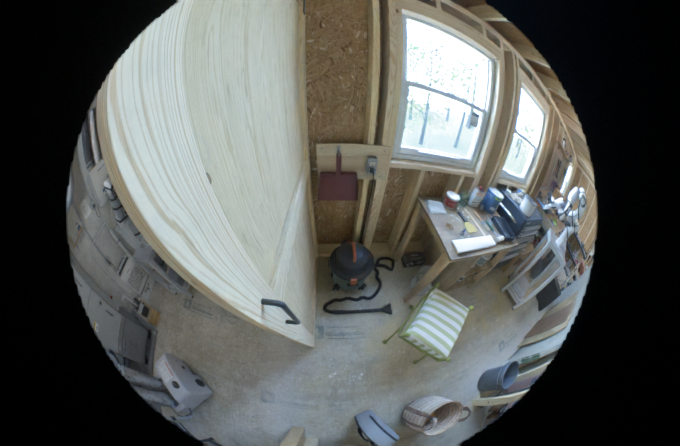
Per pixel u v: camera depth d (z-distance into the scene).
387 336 1.060
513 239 0.740
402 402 0.564
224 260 0.175
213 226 0.157
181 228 0.107
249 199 0.286
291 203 0.599
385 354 0.941
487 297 1.129
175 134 0.086
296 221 0.626
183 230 0.109
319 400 0.649
